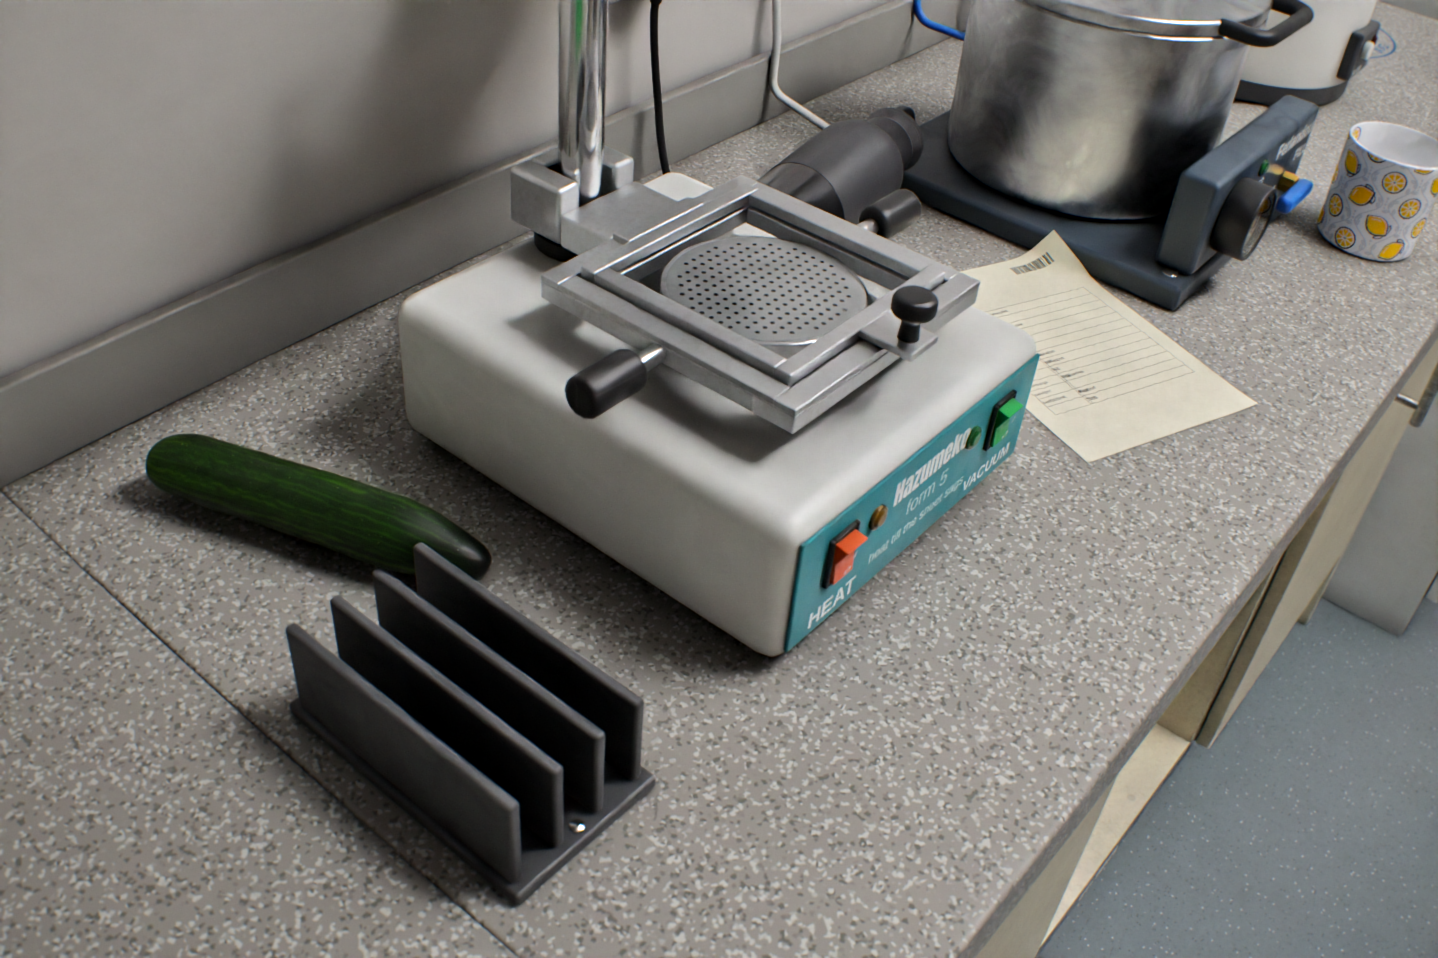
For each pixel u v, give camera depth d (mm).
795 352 650
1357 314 958
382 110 816
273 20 724
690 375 631
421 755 537
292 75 752
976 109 999
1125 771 1546
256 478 682
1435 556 1890
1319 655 1950
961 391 677
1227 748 1800
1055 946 1549
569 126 705
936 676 656
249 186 765
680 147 1052
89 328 724
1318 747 1811
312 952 518
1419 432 1822
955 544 732
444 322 693
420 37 812
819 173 909
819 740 621
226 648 637
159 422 765
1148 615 700
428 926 532
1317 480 800
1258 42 881
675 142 1044
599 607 677
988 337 715
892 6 1203
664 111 1015
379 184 843
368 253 846
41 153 653
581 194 730
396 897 541
